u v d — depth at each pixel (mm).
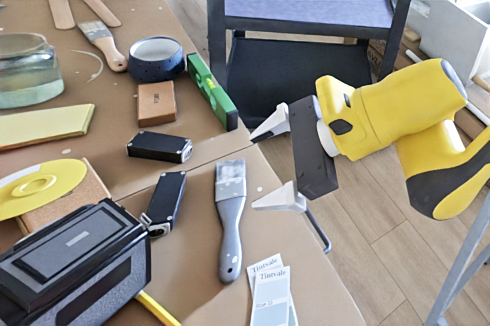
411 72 545
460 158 535
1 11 1049
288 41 2105
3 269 520
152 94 879
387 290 1406
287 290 650
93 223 550
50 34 1009
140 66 902
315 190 514
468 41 1955
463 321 1386
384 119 526
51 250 529
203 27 2362
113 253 543
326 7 1566
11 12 1051
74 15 1078
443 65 551
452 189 525
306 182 508
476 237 1034
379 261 1479
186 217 711
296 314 630
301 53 2055
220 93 890
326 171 512
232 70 1843
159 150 769
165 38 978
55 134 786
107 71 943
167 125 854
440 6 2046
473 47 1939
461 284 1346
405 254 1522
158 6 1183
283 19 1433
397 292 1408
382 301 1375
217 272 654
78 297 537
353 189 1699
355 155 534
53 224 555
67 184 702
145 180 750
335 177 534
